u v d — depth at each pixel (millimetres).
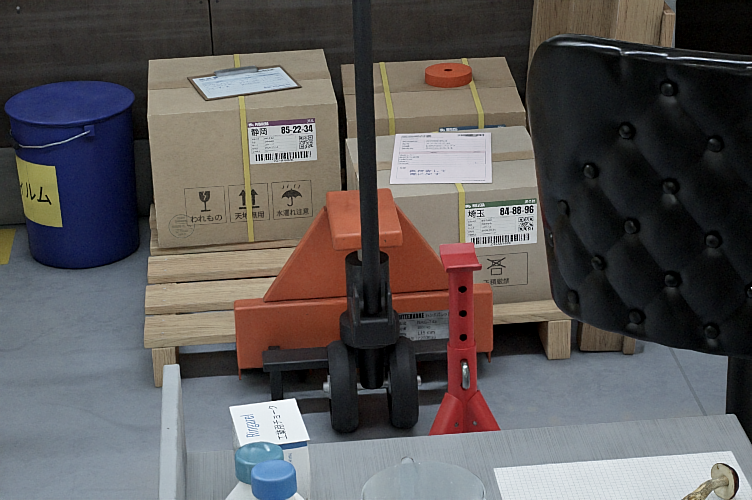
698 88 2229
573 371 3821
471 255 3138
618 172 2343
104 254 4382
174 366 1822
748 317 2358
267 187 4166
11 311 4180
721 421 1887
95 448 3595
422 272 3687
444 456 1841
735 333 2375
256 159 4137
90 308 4180
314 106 4102
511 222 3795
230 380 3836
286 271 3661
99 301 4212
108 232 4365
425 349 3637
